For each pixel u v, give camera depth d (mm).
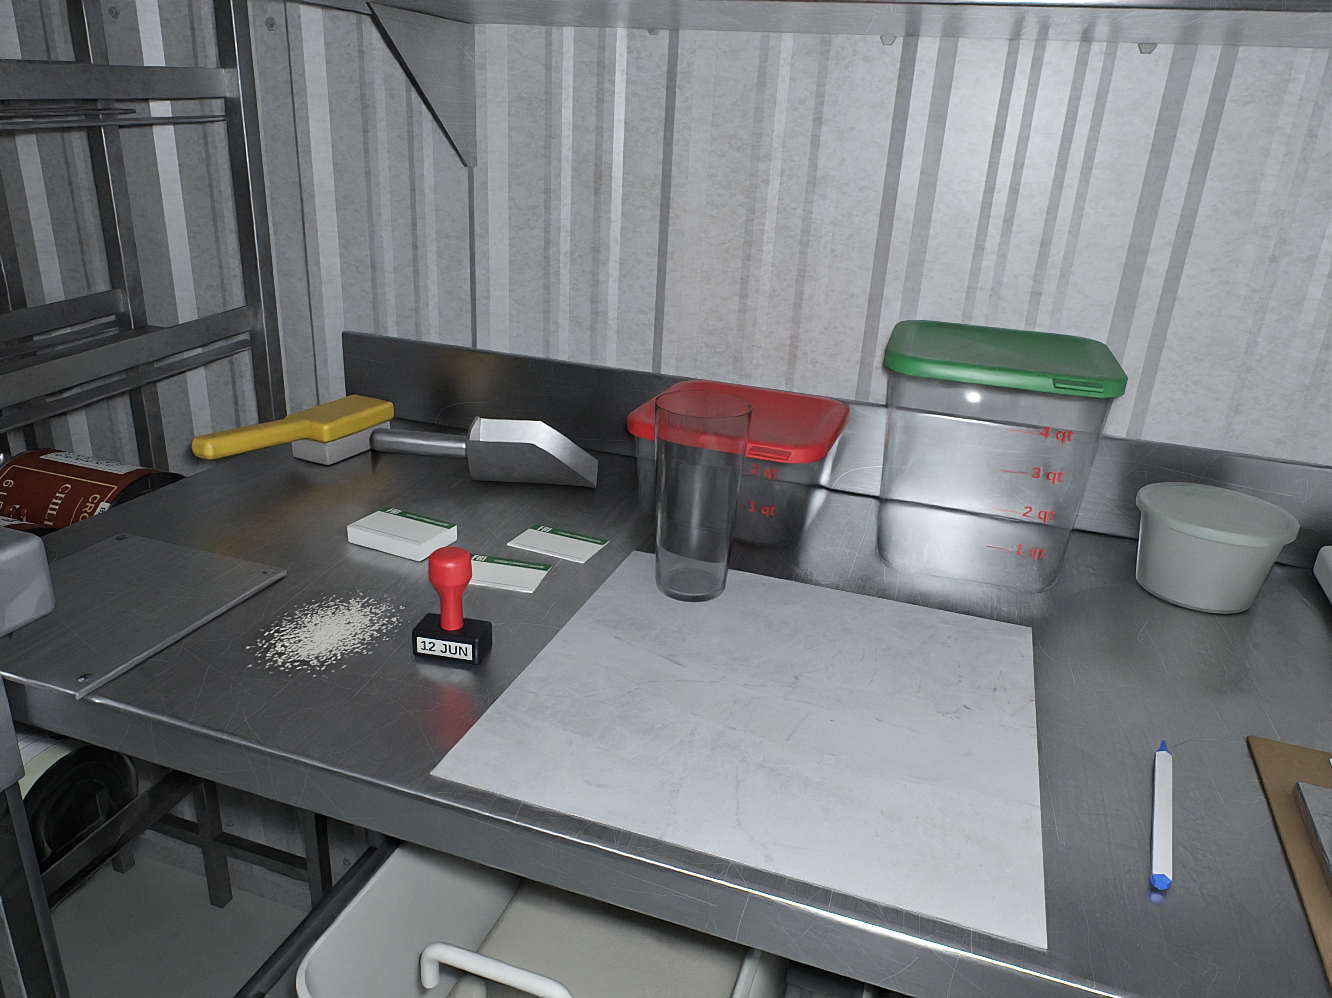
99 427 1377
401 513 855
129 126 1185
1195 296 870
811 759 577
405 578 772
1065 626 757
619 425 1069
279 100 1105
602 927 949
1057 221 883
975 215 907
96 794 1057
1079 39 803
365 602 731
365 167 1098
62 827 1021
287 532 842
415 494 941
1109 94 839
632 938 938
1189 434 911
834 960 474
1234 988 437
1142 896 488
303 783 559
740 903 482
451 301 1121
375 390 1160
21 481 1049
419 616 716
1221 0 592
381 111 1067
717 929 493
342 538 836
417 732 583
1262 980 442
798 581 806
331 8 1047
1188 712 650
